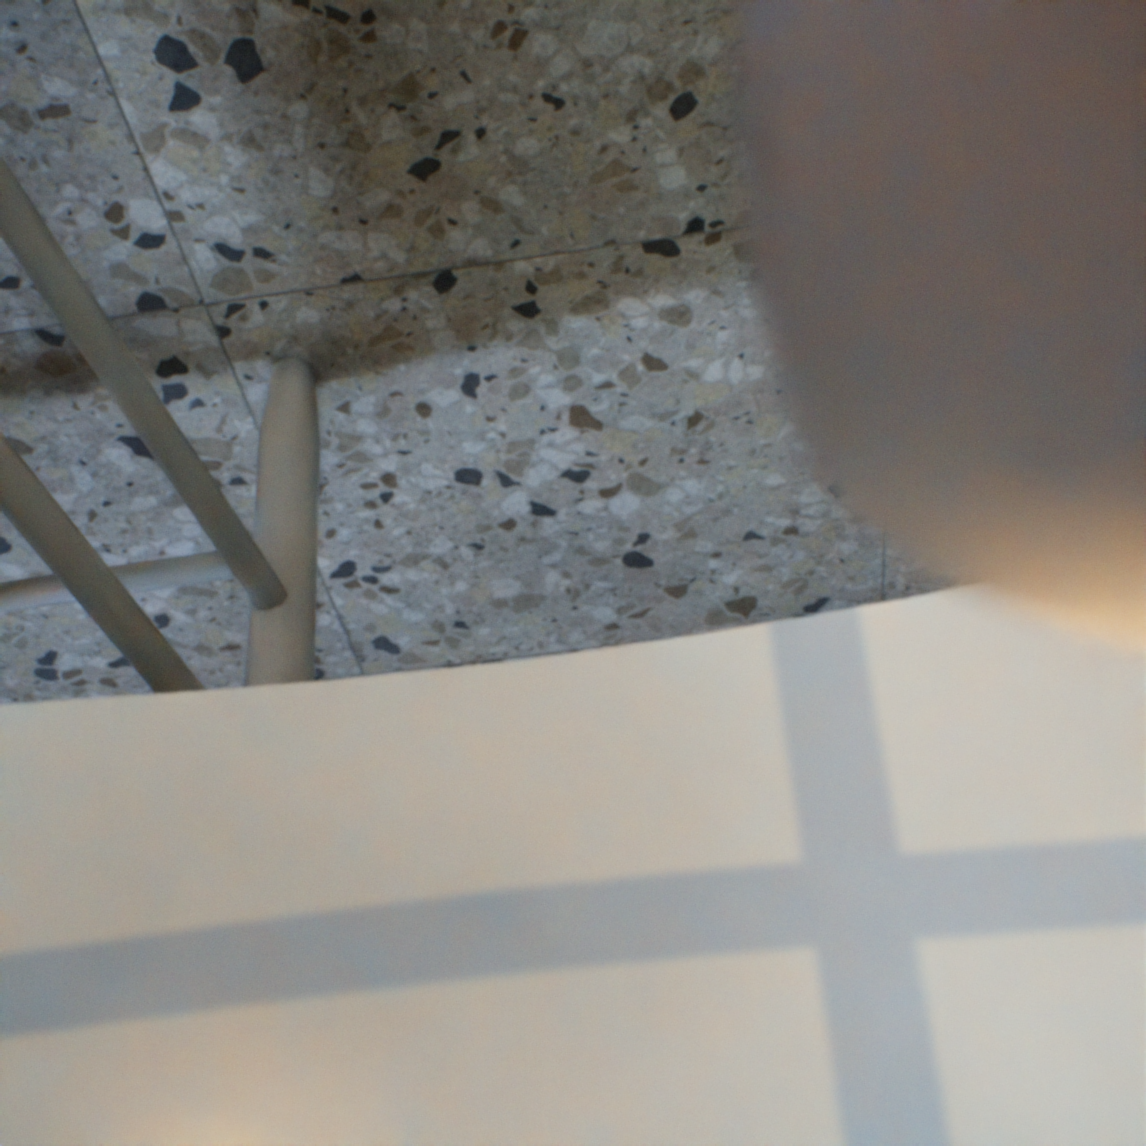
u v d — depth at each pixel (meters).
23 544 1.149
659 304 0.990
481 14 0.821
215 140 0.876
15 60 0.829
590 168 0.903
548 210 0.926
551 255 0.954
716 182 0.916
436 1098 0.154
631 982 0.157
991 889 0.155
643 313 0.995
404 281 0.964
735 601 1.248
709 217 0.936
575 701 0.172
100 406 1.039
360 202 0.915
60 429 1.054
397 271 0.958
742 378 1.046
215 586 1.200
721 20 0.831
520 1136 0.152
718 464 1.115
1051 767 0.158
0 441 0.619
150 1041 0.160
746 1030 0.153
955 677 0.165
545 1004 0.157
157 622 1.233
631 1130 0.150
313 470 0.971
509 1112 0.153
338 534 1.157
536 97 0.863
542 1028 0.156
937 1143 0.145
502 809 0.168
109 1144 0.155
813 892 0.158
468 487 1.122
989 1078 0.147
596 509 1.148
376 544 1.168
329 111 0.864
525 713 0.173
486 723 0.173
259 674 0.884
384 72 0.846
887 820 0.160
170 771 0.173
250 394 1.036
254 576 0.882
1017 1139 0.144
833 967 0.154
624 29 0.832
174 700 0.177
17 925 0.166
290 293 0.968
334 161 0.891
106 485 1.101
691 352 1.025
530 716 0.172
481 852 0.166
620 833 0.164
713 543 1.187
